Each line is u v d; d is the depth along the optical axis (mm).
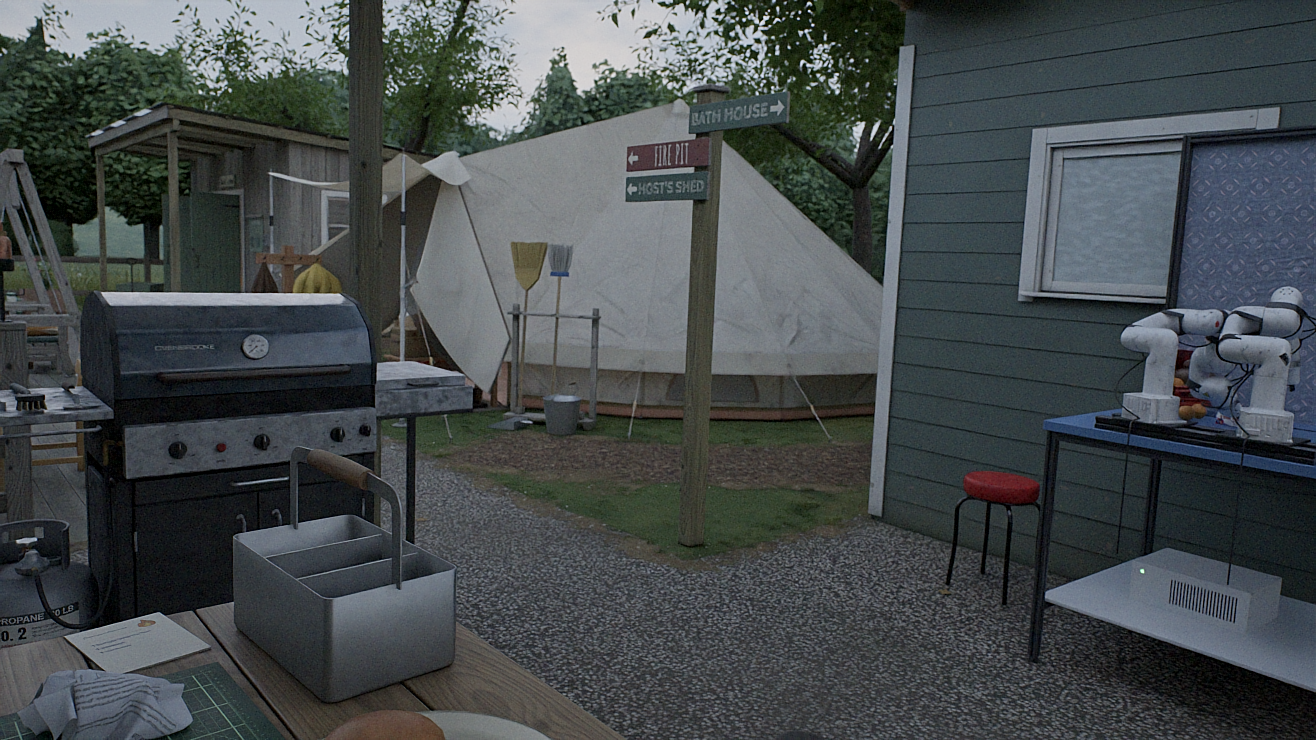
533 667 2891
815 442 6756
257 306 2536
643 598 3514
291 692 918
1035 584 3056
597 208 8794
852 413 7938
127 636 1027
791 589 3676
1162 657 3166
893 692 2820
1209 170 3345
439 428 6661
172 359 2318
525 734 816
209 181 15267
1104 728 2652
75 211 47993
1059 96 3895
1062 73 3880
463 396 2870
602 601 3466
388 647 930
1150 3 3602
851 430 7311
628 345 7427
